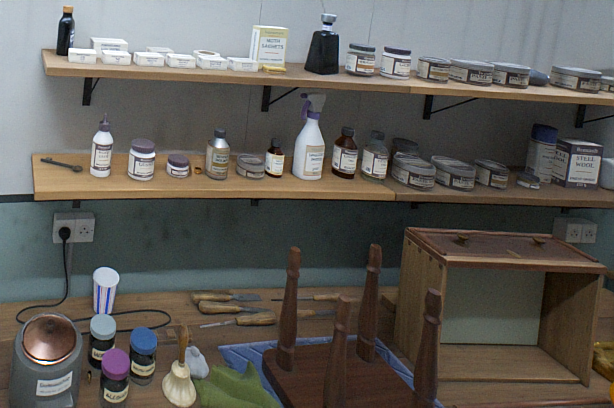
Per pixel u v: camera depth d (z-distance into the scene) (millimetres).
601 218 1856
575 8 1732
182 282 1530
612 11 1764
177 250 1515
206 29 1455
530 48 1714
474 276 1442
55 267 1432
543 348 1489
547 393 1354
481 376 1355
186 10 1433
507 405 1286
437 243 1349
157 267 1506
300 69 1425
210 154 1334
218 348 1319
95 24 1376
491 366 1395
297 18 1517
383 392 1218
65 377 1064
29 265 1414
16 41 1332
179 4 1426
